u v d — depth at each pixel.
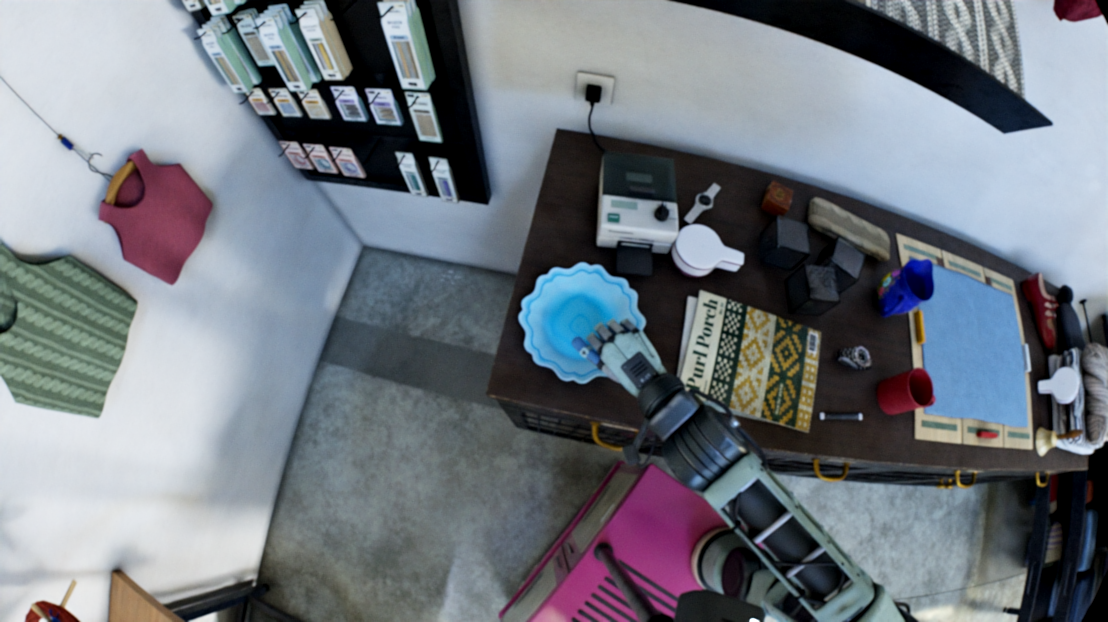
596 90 0.852
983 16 0.186
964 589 1.153
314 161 1.247
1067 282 0.738
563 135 0.954
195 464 1.107
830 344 0.732
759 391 0.696
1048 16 0.257
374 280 1.979
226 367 1.236
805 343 0.725
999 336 0.691
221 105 0.983
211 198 1.047
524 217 1.477
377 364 1.817
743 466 0.400
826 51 0.609
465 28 0.799
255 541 1.441
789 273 0.796
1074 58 0.267
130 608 0.669
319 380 1.796
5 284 0.436
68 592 0.395
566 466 1.623
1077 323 0.639
